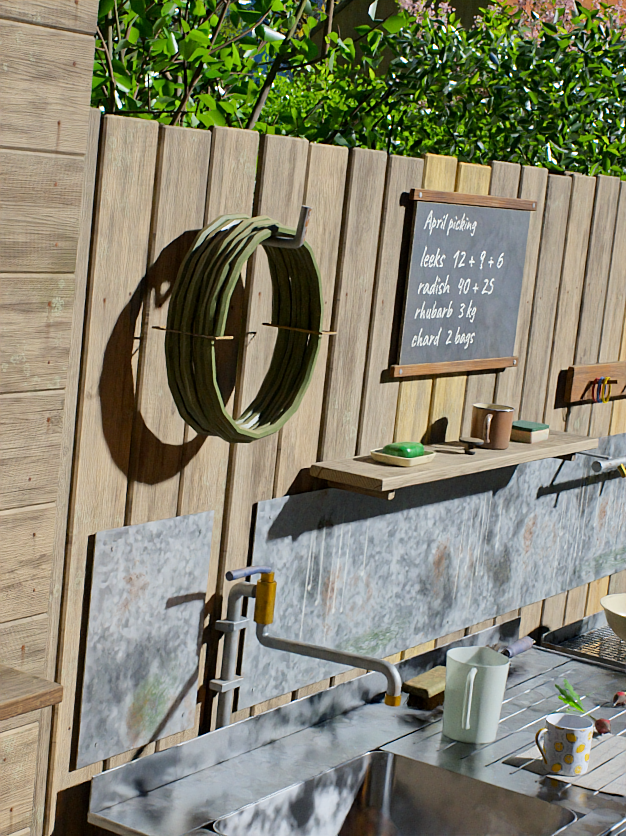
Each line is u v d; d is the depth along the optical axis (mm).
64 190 2045
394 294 2941
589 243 3618
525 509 3541
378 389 2950
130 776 2454
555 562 3725
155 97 5139
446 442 3165
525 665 3384
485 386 3307
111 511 2377
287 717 2802
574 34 5256
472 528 3342
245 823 2479
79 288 2237
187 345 2324
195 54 4666
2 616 2082
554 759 2757
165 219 2366
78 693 2384
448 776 2726
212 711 2679
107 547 2368
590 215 3592
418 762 2757
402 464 2831
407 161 2901
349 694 2969
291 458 2754
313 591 2865
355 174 2766
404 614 3160
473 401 3274
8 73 1929
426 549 3191
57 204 2039
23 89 1954
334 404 2833
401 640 3168
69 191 2053
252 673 2746
